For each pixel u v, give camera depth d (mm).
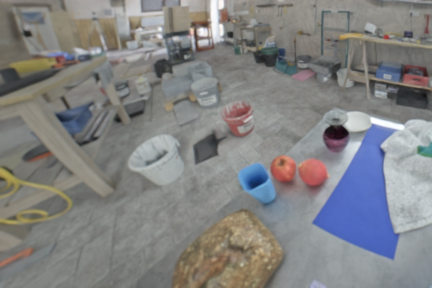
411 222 170
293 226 161
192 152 603
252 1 3579
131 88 851
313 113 1458
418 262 93
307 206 214
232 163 674
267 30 3194
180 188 340
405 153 357
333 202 232
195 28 2959
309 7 2747
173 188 317
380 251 122
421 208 194
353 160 366
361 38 1654
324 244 134
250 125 1019
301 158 357
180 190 330
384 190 265
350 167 341
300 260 99
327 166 340
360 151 402
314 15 2729
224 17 4314
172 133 655
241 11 3841
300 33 2828
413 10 1953
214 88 1212
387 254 115
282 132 1118
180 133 700
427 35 1980
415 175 296
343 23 2507
